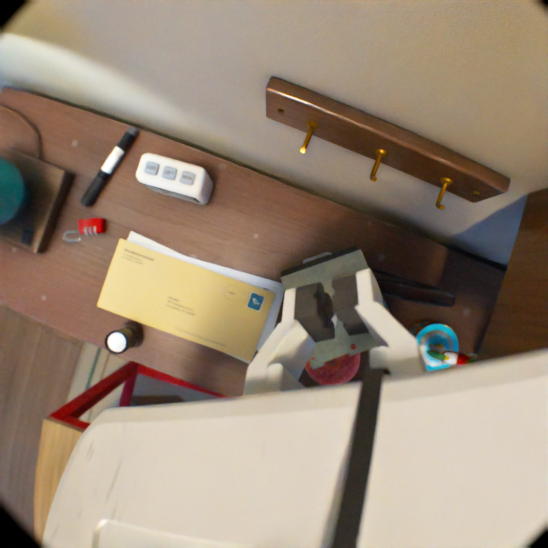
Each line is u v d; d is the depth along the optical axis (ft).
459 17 0.448
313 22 0.581
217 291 1.525
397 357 0.288
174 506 0.265
